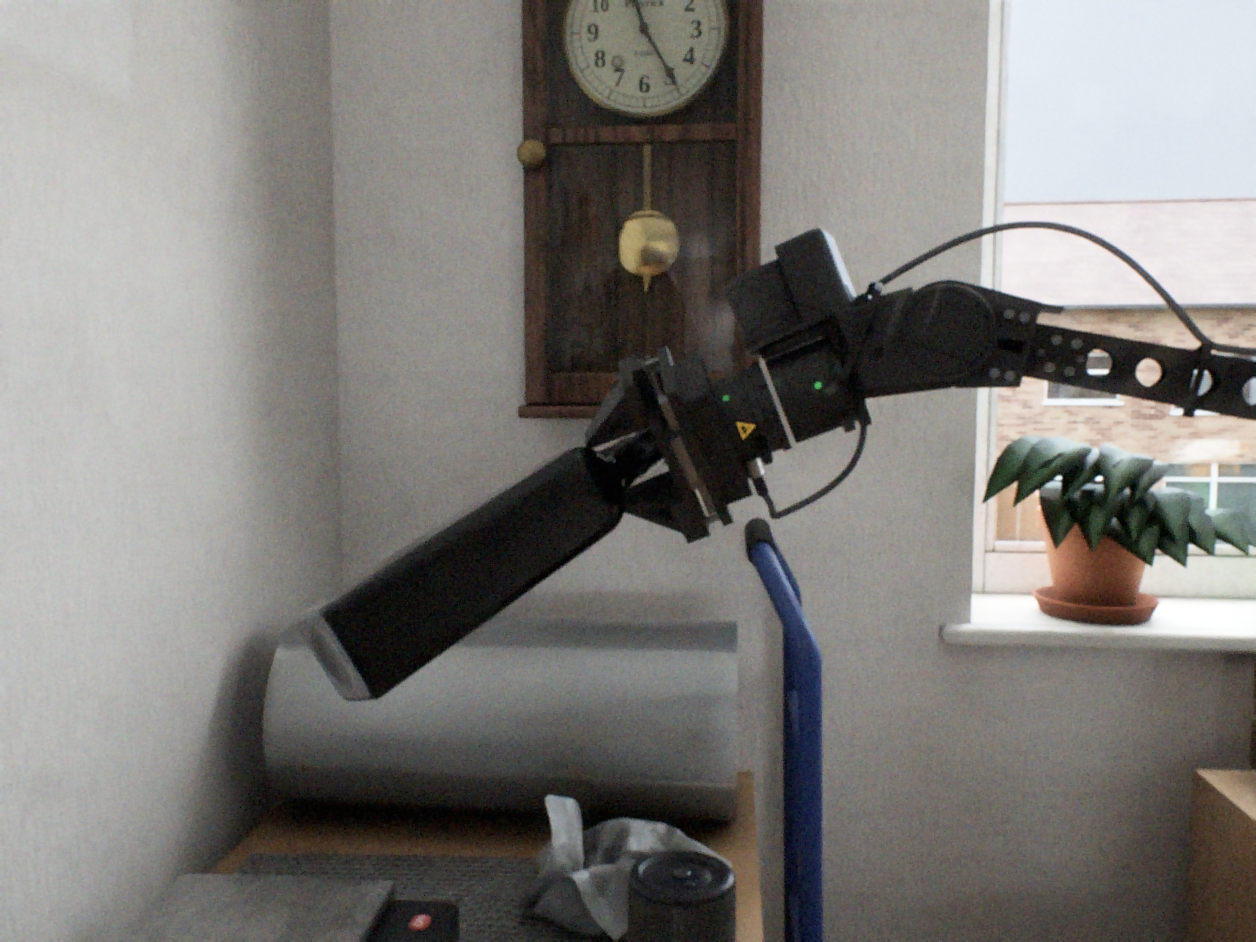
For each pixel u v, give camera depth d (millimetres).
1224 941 1246
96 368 911
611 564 1454
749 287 663
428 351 1455
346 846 1109
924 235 1377
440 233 1440
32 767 834
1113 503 1235
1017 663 1410
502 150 1422
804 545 1425
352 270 1456
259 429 1226
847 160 1379
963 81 1356
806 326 652
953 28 1352
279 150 1275
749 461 686
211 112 1109
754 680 1447
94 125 907
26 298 821
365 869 1057
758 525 1218
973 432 1391
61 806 871
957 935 1449
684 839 969
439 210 1437
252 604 1212
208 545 1109
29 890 833
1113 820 1415
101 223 917
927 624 1418
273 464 1264
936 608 1415
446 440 1463
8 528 803
